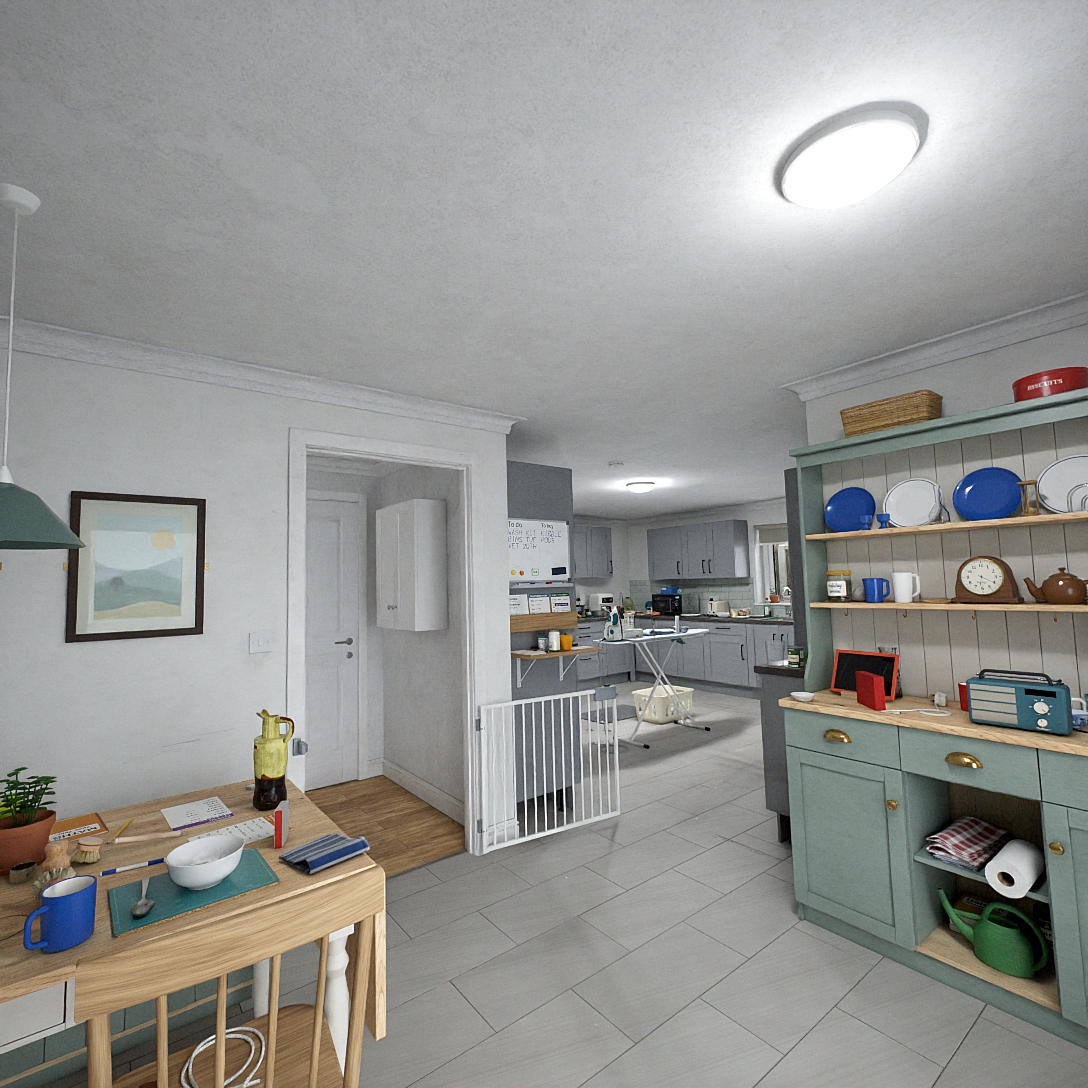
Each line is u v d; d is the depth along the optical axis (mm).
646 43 1002
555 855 2897
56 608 1996
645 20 960
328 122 1153
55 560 2004
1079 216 1523
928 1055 1636
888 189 1397
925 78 1087
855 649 2534
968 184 1387
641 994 1907
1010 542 2113
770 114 1162
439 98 1103
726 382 2740
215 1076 847
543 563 3453
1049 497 2002
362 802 3680
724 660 6773
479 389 2749
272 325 2030
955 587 2127
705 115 1160
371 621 4267
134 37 967
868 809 2095
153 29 954
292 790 1803
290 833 1484
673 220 1496
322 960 926
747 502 7088
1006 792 1774
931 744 1937
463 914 2399
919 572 2345
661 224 1512
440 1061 1659
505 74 1055
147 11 924
